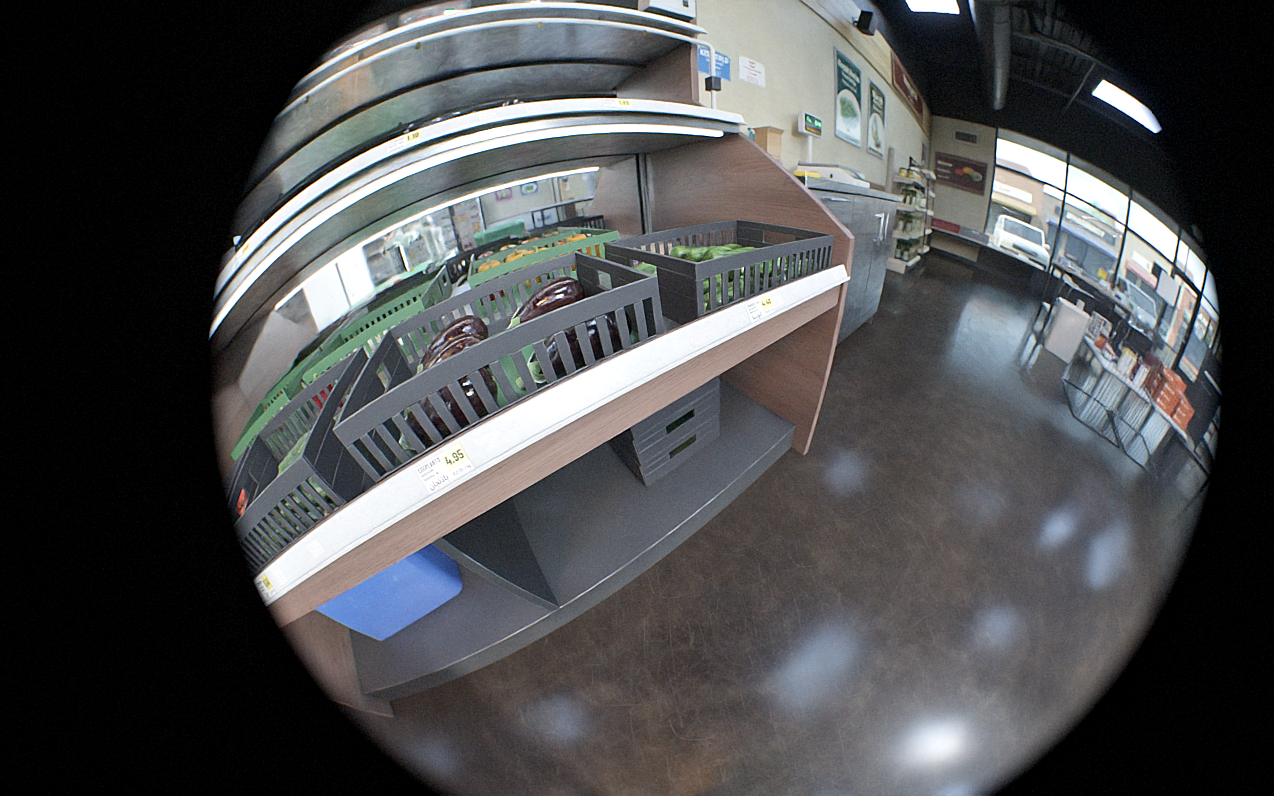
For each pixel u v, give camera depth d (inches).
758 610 23.54
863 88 63.55
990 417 42.23
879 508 31.94
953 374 54.24
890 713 11.45
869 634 19.52
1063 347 56.74
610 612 22.98
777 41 37.16
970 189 137.56
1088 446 29.07
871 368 57.11
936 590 21.41
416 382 6.87
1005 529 24.36
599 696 15.06
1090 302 89.97
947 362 58.22
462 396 8.44
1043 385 48.10
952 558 23.97
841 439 42.20
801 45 40.92
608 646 19.81
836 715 12.92
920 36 72.21
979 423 41.45
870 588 23.78
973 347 64.01
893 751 7.41
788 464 39.14
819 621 21.79
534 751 7.48
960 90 97.09
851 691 14.78
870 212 44.60
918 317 78.72
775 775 8.15
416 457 7.41
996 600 17.26
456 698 8.99
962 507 29.29
